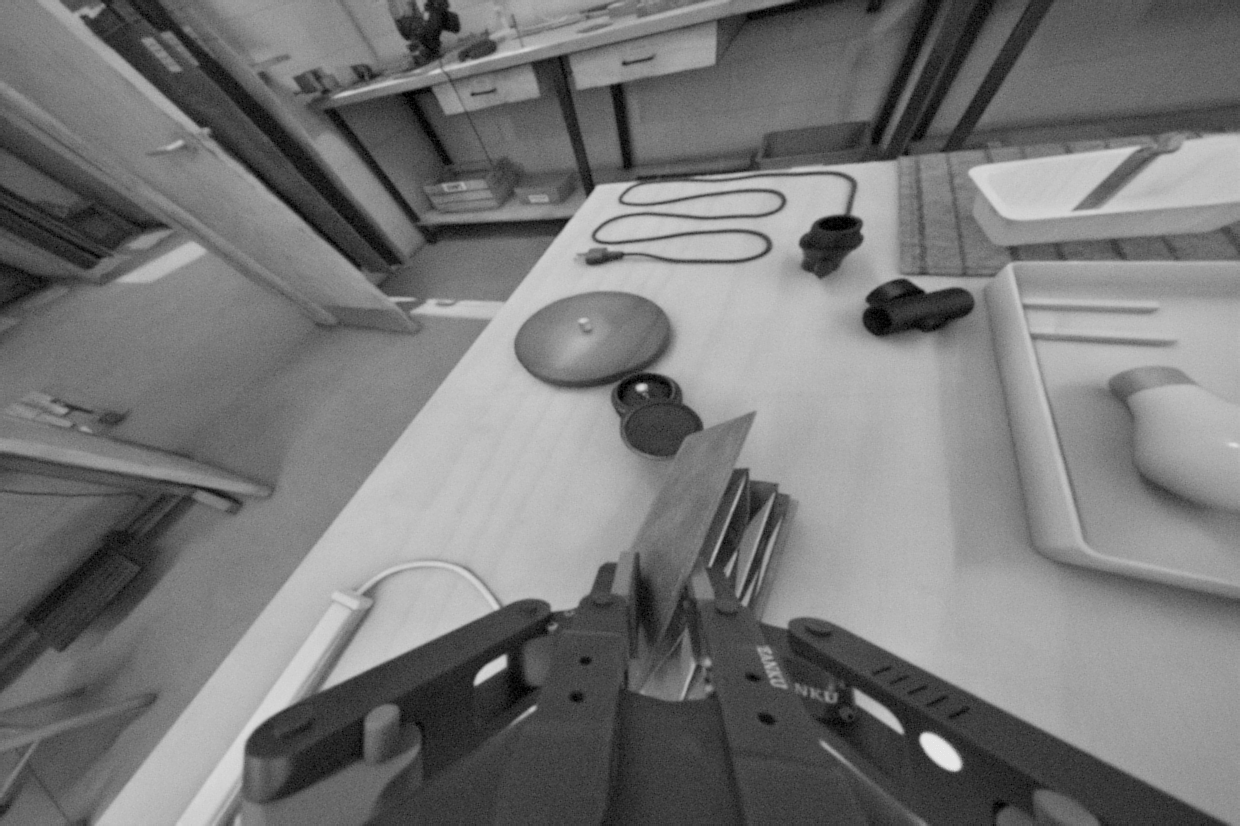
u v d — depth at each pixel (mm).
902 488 228
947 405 253
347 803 53
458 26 1518
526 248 2133
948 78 1403
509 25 1660
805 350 306
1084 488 205
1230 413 176
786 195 450
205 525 1395
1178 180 307
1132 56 1262
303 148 1370
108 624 1227
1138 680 162
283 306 2373
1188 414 185
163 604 1227
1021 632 179
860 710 79
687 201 493
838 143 1595
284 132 1267
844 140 1581
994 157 397
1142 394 208
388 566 272
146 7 995
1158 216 273
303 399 1734
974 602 189
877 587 201
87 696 1093
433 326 1861
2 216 2929
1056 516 186
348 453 1458
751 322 338
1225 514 186
